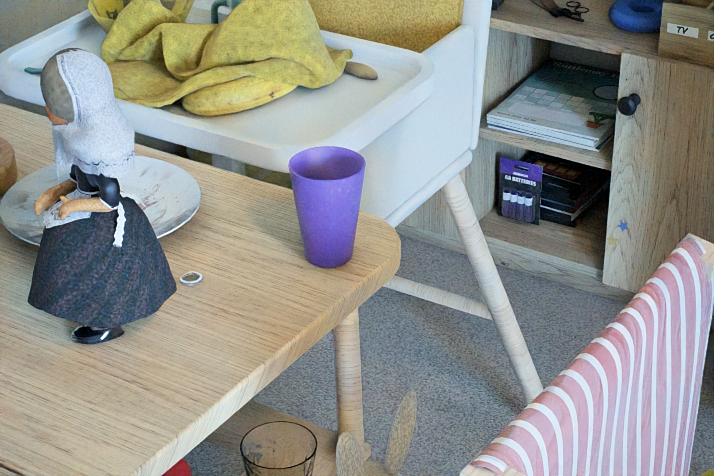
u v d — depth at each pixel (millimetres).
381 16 2043
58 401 1253
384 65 1818
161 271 1318
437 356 2601
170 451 1204
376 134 1666
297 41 1731
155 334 1338
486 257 2137
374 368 2572
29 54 1841
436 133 1938
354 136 1624
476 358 2595
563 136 2661
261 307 1376
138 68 1758
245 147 1610
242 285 1409
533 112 2725
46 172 1572
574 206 2830
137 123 1680
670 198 2549
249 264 1442
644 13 2542
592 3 2660
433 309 2730
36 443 1204
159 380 1278
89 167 1240
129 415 1235
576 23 2582
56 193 1314
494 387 2521
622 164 2571
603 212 2894
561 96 2783
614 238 2645
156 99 1698
